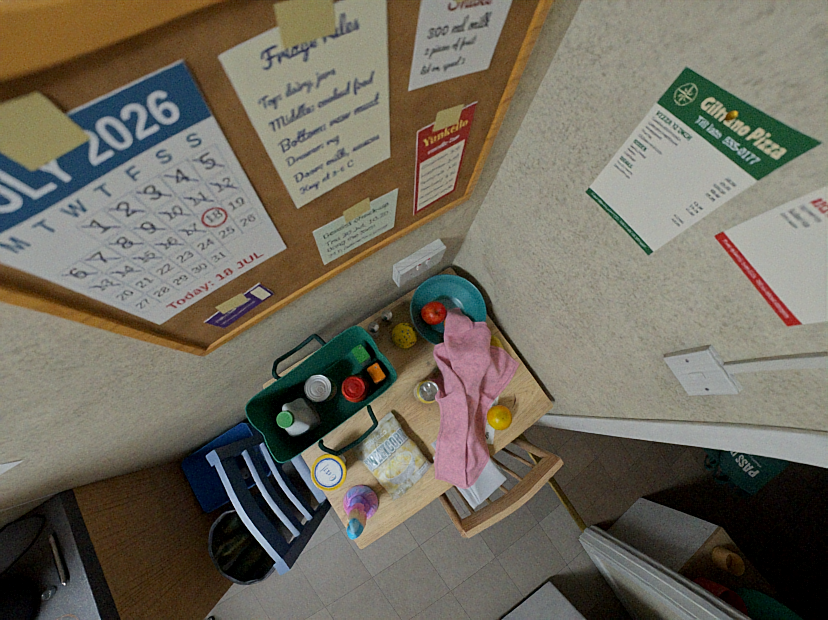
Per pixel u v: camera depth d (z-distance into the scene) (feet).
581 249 1.768
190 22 0.479
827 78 0.693
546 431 5.227
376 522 2.665
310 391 2.609
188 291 1.172
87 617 1.896
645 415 1.984
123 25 0.422
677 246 1.232
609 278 1.694
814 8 0.670
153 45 0.475
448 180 1.668
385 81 0.867
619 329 1.827
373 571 4.570
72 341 0.995
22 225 0.572
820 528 4.822
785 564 4.647
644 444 5.182
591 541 4.469
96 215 0.672
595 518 4.835
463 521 2.577
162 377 1.695
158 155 0.659
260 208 1.042
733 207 0.961
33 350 0.900
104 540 2.232
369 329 2.862
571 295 2.070
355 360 3.019
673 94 0.929
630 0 0.880
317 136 0.916
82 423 1.509
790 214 0.841
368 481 2.760
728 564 3.318
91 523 2.216
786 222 0.857
